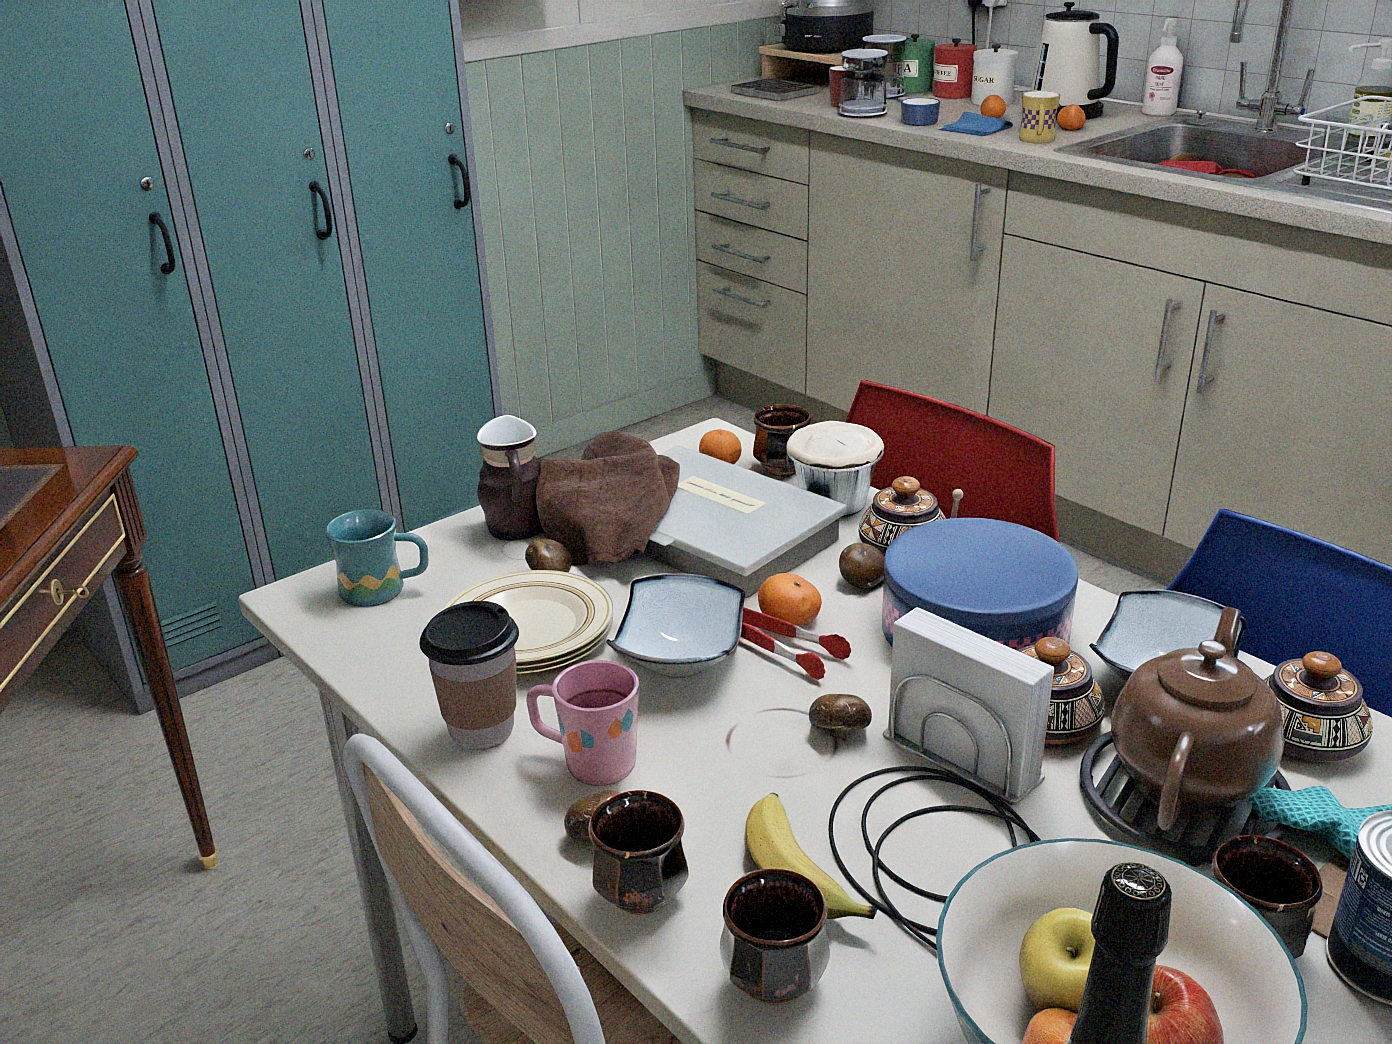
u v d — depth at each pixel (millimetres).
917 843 1116
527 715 1294
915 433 1846
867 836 1120
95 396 2271
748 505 1572
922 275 3028
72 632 2832
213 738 2483
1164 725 1068
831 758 1220
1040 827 1129
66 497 1688
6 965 1995
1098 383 2748
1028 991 926
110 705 2588
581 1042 949
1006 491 1745
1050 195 2686
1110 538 2940
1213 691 1062
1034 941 916
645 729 1268
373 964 1975
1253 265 2397
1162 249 2529
